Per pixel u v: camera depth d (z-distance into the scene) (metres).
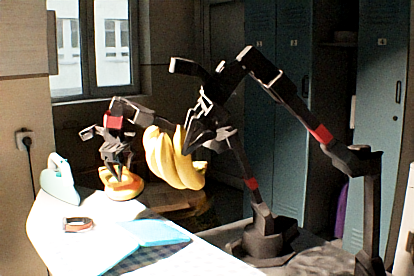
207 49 3.754
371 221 0.731
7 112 1.329
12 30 1.287
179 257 0.844
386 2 1.730
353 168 0.657
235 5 3.367
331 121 2.394
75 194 1.141
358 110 1.967
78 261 0.790
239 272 0.778
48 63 1.509
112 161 0.918
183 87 3.799
